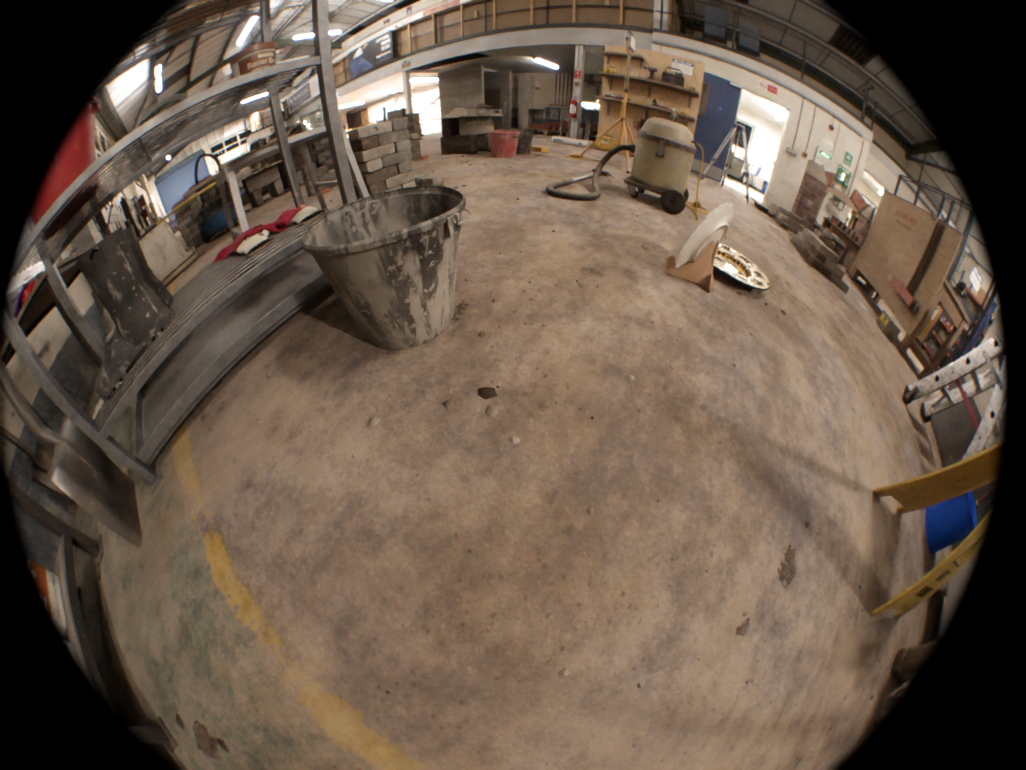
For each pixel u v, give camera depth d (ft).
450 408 1.595
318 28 0.575
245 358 1.898
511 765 0.491
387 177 3.925
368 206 1.705
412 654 0.844
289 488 1.271
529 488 1.326
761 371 1.787
